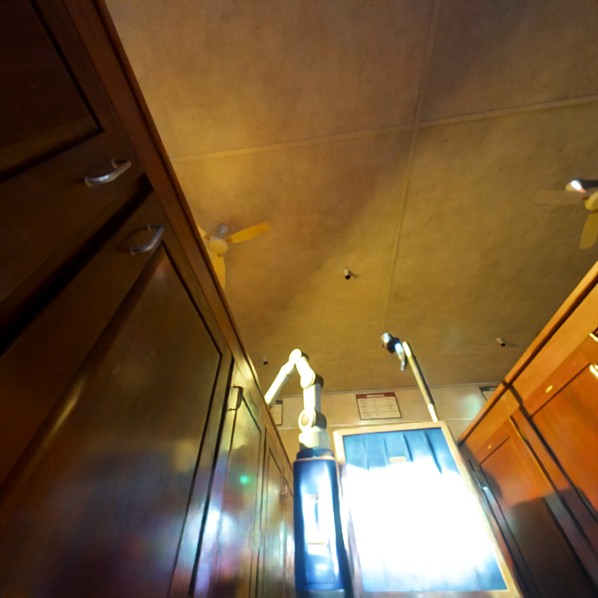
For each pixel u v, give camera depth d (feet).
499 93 7.559
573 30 6.764
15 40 1.031
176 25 6.561
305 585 3.362
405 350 4.955
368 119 7.875
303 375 5.672
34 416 0.961
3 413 0.872
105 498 1.221
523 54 7.036
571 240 10.778
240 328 14.040
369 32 6.689
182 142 8.196
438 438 3.705
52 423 1.031
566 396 3.337
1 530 0.840
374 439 3.851
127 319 1.456
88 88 1.370
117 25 6.557
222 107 7.628
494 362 16.497
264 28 6.609
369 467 3.630
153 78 7.204
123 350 1.405
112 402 1.303
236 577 2.669
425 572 2.893
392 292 12.483
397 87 7.405
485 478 5.258
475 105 7.725
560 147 8.514
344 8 6.416
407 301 12.895
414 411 17.306
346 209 9.697
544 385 3.641
